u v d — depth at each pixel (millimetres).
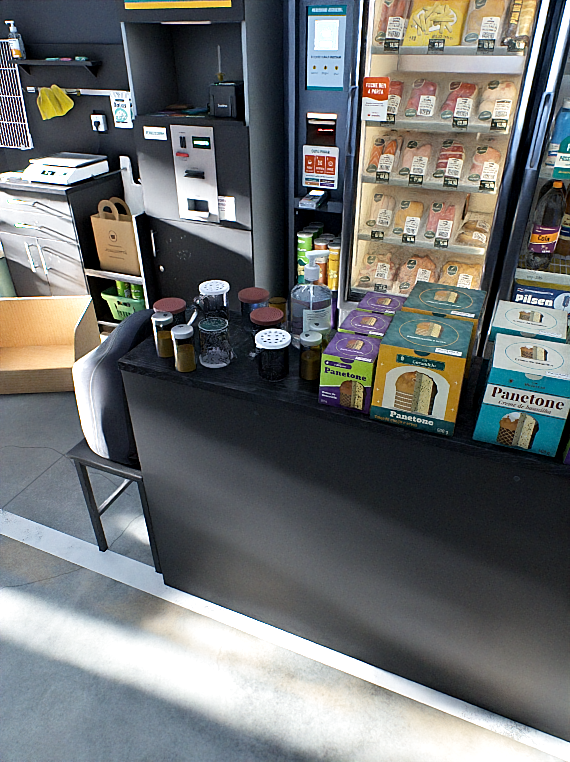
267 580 1522
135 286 3038
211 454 1339
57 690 1484
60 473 2215
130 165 3064
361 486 1196
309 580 1446
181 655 1566
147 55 2488
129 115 2833
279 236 2884
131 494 2113
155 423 1363
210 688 1487
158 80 2595
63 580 1782
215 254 2705
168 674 1520
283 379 1222
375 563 1308
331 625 1512
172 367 1267
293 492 1293
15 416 2545
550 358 978
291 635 1617
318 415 1135
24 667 1538
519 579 1154
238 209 2528
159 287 2955
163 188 2628
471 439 1040
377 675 1516
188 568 1653
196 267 2790
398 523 1210
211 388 1217
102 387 1435
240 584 1586
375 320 1204
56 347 3093
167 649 1582
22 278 3236
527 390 951
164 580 1748
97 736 1387
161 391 1293
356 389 1092
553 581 1121
